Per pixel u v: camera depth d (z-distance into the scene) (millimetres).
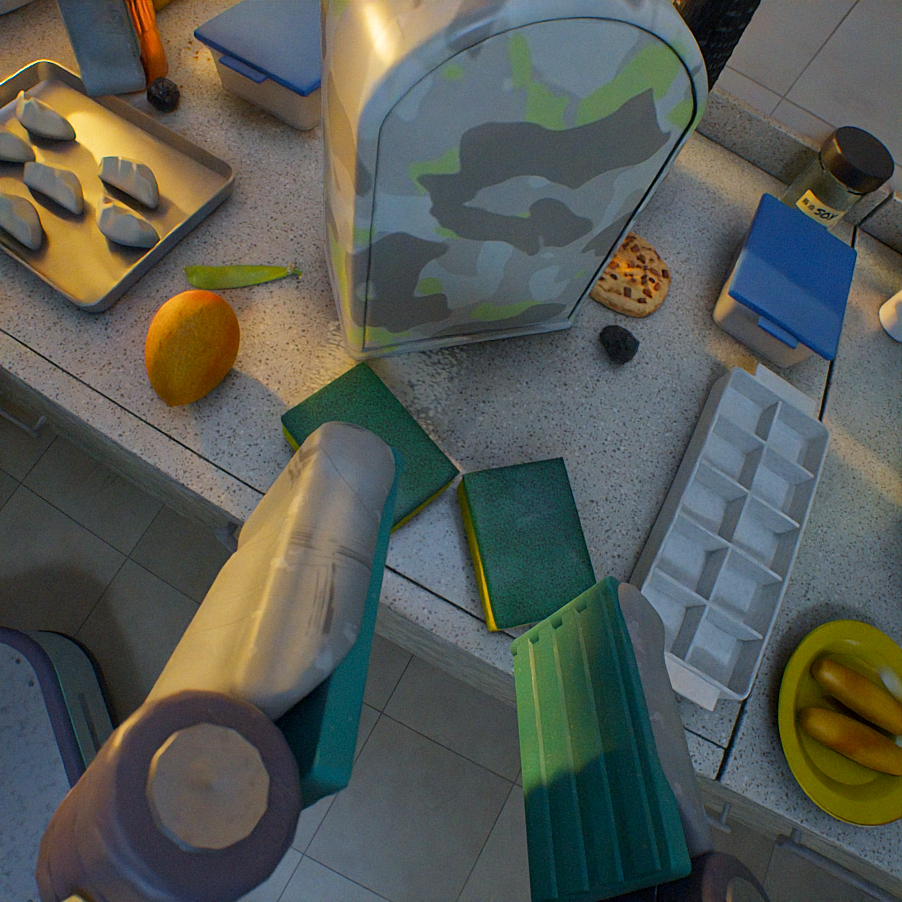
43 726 782
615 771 71
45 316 405
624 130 257
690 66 234
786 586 379
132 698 1041
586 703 81
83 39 211
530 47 210
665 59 228
